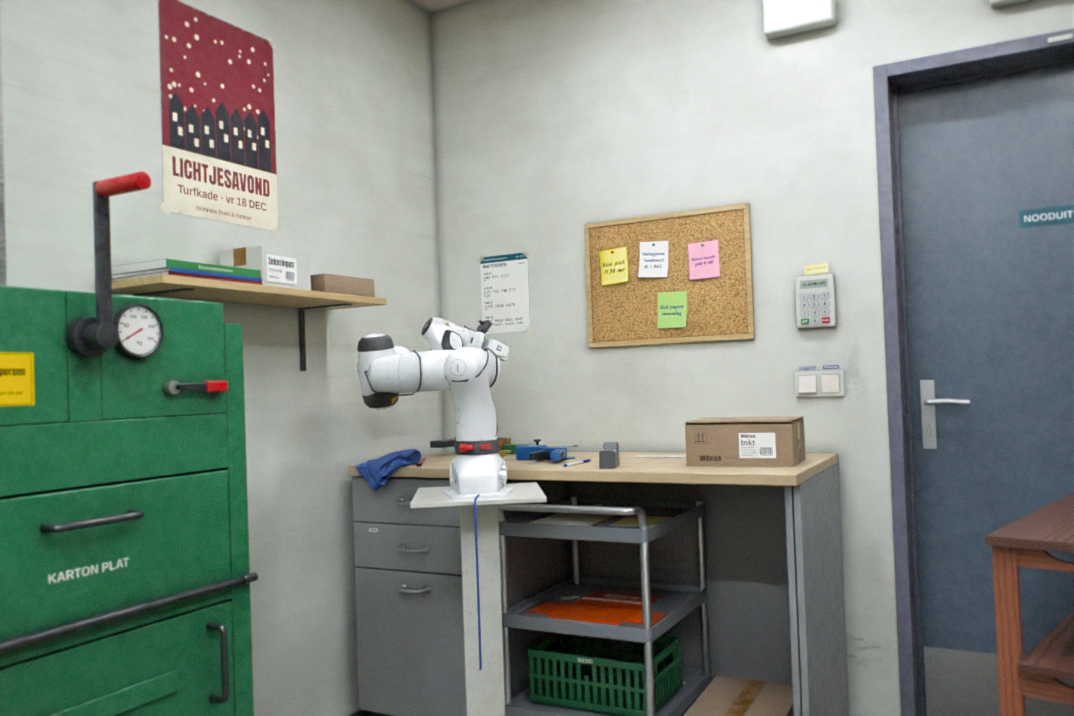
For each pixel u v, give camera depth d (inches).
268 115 106.90
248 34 104.57
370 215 123.46
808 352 111.14
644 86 121.57
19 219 79.34
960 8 102.96
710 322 116.78
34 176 80.74
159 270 83.07
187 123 96.17
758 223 114.12
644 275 120.84
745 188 114.93
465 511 90.67
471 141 134.92
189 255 95.74
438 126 137.81
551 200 128.40
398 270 128.65
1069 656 71.99
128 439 62.45
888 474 106.67
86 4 86.08
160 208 92.69
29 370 56.32
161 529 64.51
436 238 137.61
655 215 120.22
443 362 93.79
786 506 89.53
